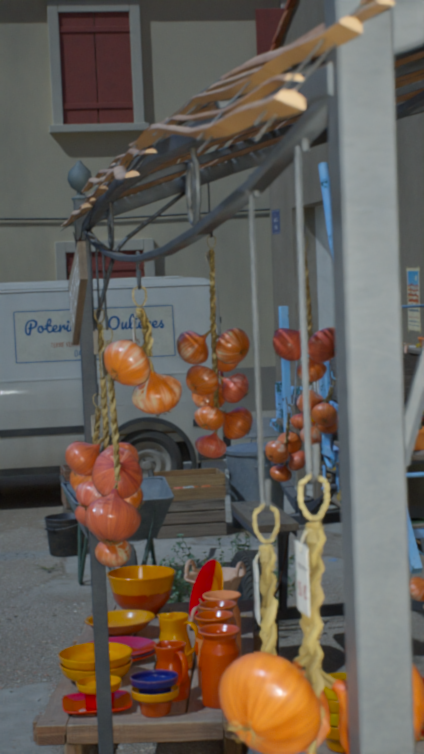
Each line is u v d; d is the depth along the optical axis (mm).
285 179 14007
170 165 3521
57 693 4941
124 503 3405
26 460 11742
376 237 1030
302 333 1225
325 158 12296
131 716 4651
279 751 1181
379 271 1032
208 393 4060
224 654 4674
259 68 1344
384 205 1030
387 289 1034
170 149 1964
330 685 1239
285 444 6544
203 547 9919
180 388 2652
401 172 10046
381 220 1030
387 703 1054
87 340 4042
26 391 11698
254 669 1172
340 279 1044
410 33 1028
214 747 5759
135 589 5885
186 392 11880
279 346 4128
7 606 8383
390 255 1033
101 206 3292
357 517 1042
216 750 5723
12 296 11740
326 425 5757
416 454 5637
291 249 13890
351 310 1031
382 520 1045
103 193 3115
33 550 10062
